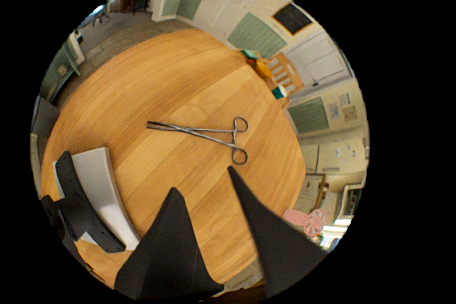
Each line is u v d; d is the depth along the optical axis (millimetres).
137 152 140
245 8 506
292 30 386
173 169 154
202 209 160
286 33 525
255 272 453
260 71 447
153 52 159
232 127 193
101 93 122
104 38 709
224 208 172
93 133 116
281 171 236
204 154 171
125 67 139
